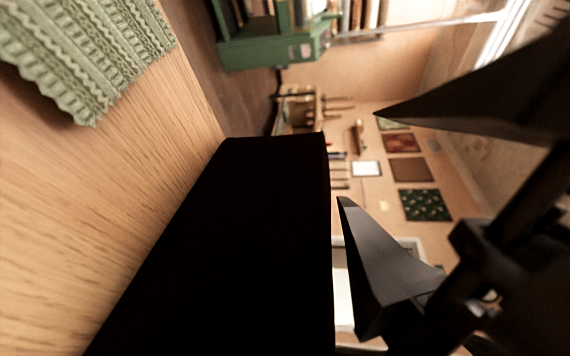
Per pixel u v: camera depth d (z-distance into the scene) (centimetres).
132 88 13.1
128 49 12.4
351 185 313.3
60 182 9.5
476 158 276.7
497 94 6.0
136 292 11.3
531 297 5.2
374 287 9.4
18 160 8.2
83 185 10.4
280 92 418.5
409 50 376.1
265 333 9.0
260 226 13.0
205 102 21.0
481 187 268.6
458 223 8.0
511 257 6.4
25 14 8.2
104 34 11.0
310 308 9.7
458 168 305.2
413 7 330.6
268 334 8.9
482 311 8.2
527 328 5.3
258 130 310.5
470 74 7.0
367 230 12.8
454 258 228.7
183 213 15.2
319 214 13.5
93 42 10.5
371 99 452.7
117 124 12.1
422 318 9.2
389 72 407.5
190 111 18.6
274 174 16.6
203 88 173.4
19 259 8.2
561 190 5.8
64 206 9.6
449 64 333.2
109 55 11.1
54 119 9.3
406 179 304.7
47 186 9.0
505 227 7.5
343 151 335.1
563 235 6.8
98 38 10.7
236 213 14.1
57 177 9.4
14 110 8.1
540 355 5.2
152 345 9.2
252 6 294.5
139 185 13.4
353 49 382.9
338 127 411.6
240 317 9.4
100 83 10.6
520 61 5.6
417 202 277.7
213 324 9.4
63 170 9.6
